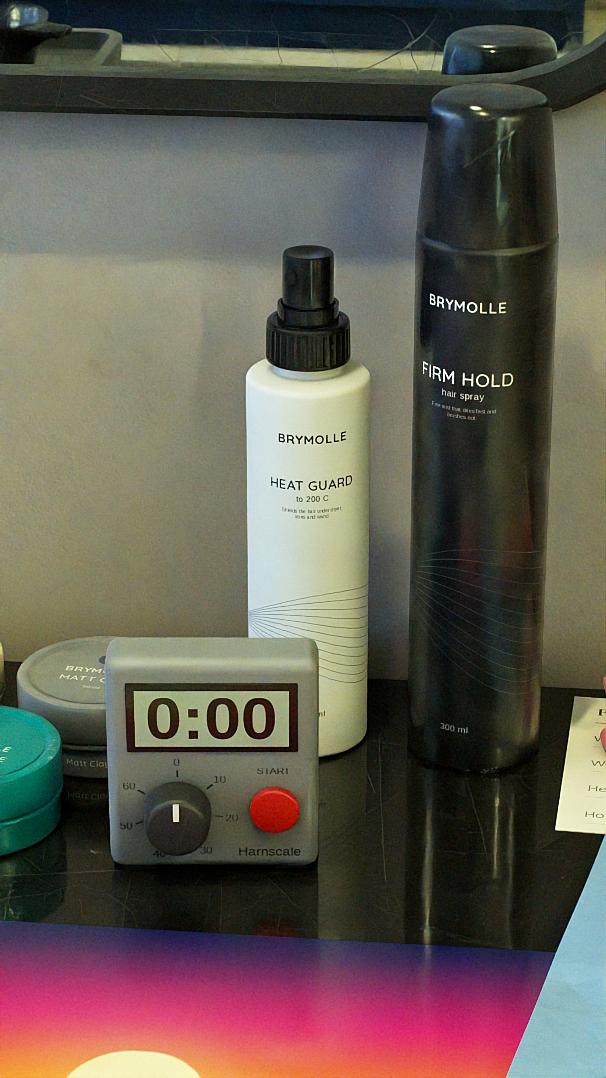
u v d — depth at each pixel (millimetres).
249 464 961
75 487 1053
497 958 862
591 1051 813
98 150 996
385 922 889
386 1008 836
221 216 1001
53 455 1048
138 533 1058
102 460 1047
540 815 955
